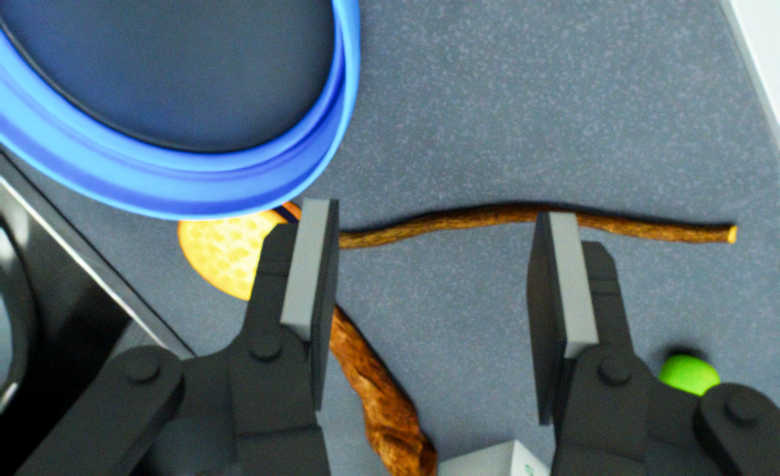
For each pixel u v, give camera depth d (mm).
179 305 501
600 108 354
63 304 502
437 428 519
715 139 351
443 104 370
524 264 418
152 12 367
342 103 359
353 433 543
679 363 418
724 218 374
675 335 425
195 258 446
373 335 478
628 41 332
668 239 378
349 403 524
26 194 455
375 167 401
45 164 404
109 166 416
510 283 428
